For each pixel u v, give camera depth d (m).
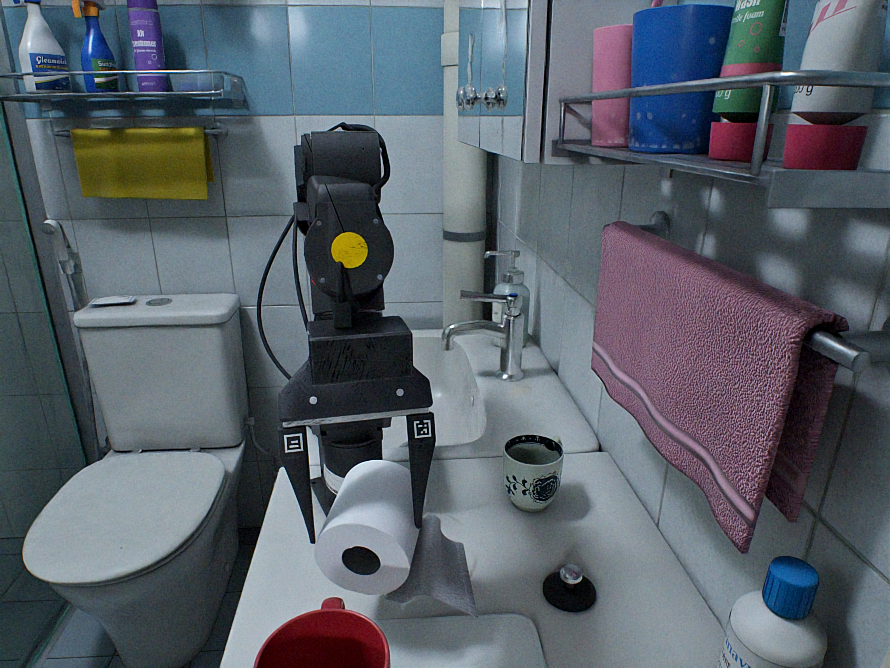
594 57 0.501
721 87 0.280
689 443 0.431
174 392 1.516
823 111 0.273
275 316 1.655
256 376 1.714
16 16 1.336
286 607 0.514
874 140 0.325
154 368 1.486
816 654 0.341
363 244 0.382
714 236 0.497
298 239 1.585
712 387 0.396
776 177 0.241
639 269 0.499
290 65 1.434
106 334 1.440
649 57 0.406
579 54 0.549
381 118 1.496
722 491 0.382
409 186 1.563
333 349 0.370
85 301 1.589
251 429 1.657
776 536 0.424
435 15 1.423
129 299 1.494
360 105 1.480
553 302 1.013
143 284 1.588
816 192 0.245
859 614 0.345
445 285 1.561
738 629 0.363
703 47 0.389
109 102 1.421
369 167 0.436
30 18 1.245
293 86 1.450
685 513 0.562
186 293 1.608
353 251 0.380
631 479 0.693
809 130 0.279
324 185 0.383
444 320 1.602
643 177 0.635
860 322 0.341
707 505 0.521
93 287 1.578
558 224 0.968
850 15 0.255
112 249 1.547
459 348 1.131
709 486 0.407
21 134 1.410
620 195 0.701
